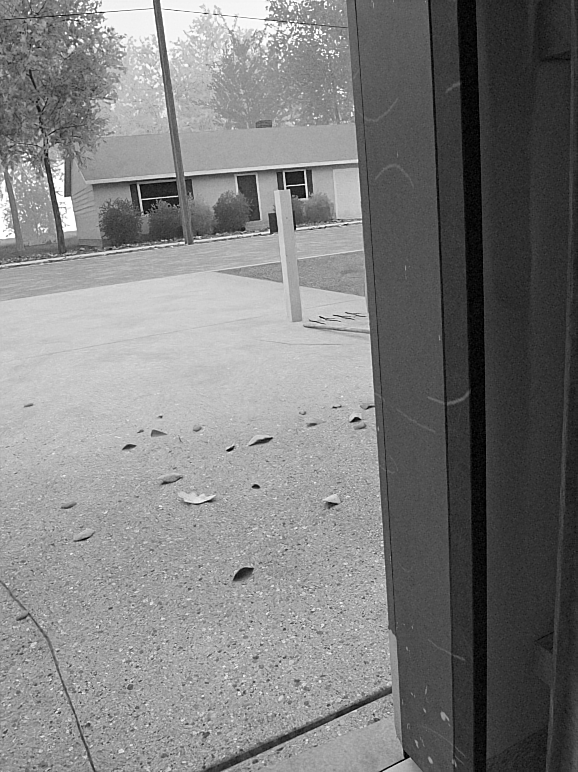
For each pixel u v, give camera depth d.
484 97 0.561
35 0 21.434
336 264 8.573
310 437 2.342
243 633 1.291
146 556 1.628
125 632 1.330
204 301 6.270
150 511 1.878
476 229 0.588
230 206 26.502
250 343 4.086
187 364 3.689
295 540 1.634
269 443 2.325
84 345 4.618
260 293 6.428
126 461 2.291
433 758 0.858
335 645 1.228
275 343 4.008
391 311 0.727
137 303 6.662
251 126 46.332
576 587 0.672
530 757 0.812
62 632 1.349
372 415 2.509
